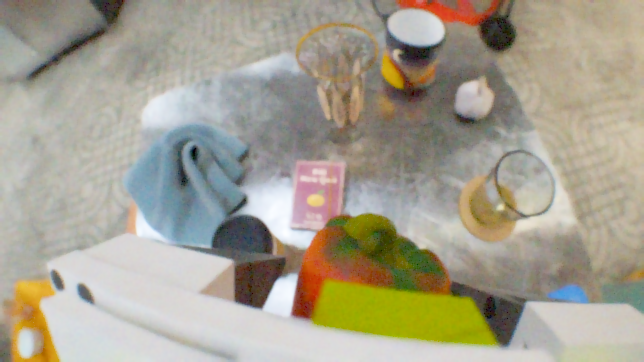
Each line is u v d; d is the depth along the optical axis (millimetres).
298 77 449
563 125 1118
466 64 421
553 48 1273
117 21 1895
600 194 987
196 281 63
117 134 1437
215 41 1566
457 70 419
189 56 1556
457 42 439
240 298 85
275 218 376
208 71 1483
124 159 1366
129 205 1267
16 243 1310
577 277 294
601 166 1026
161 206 372
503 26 1097
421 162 376
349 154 393
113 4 1792
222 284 71
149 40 1696
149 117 469
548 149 1092
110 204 1286
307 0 1589
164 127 455
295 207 356
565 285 294
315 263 116
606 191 986
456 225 342
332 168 367
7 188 1486
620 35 1262
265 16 1583
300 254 356
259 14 1599
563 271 300
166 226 379
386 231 109
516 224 327
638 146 1021
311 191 360
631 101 1104
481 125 382
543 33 1316
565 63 1231
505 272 314
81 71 1742
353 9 1510
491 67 414
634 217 922
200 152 353
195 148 382
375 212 362
